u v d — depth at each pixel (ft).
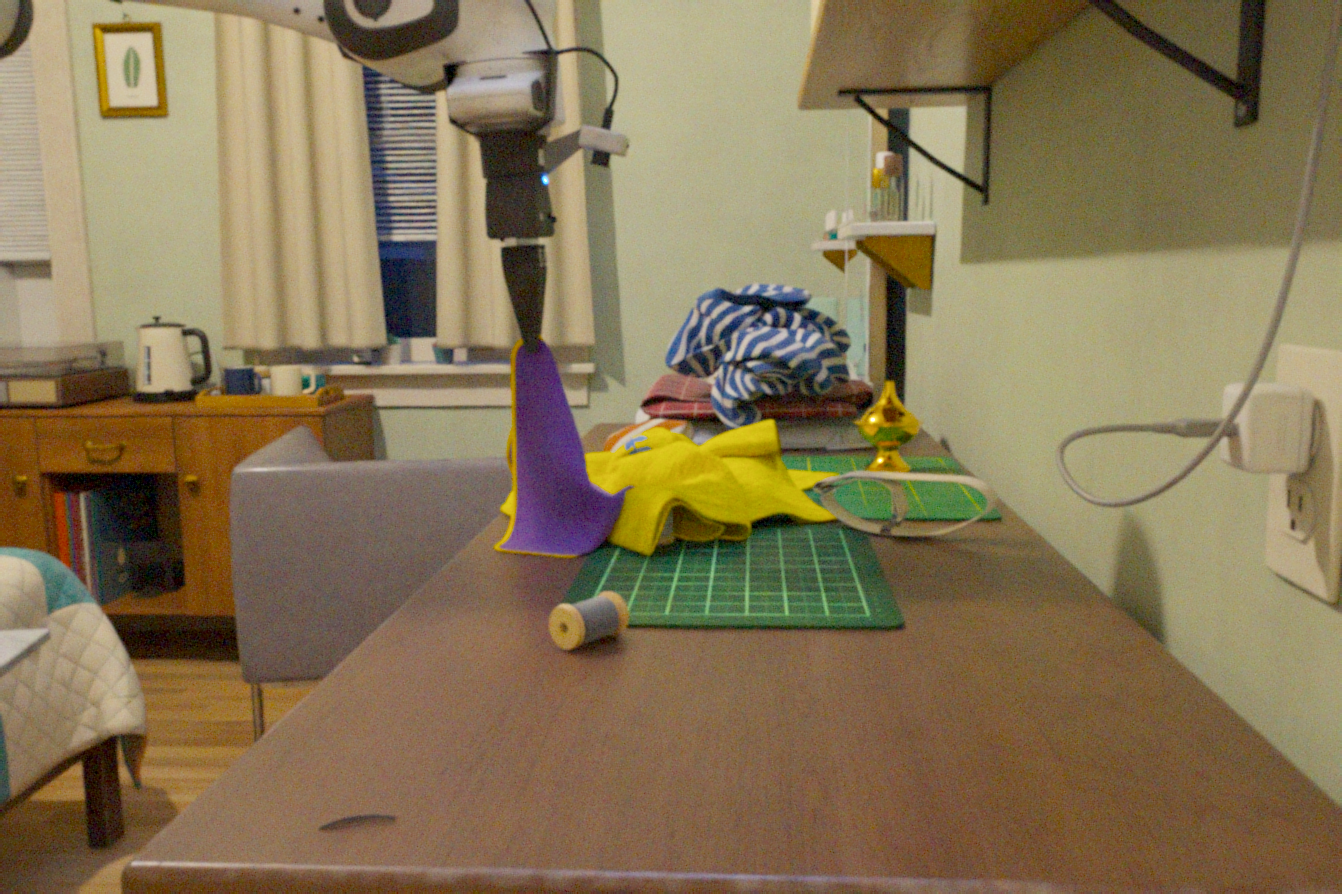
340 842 1.512
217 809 1.612
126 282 11.821
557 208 11.052
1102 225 2.984
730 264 11.387
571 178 11.093
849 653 2.237
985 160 4.421
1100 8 2.086
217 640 11.911
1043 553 3.012
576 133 3.141
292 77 10.863
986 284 4.471
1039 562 2.919
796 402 4.969
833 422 5.024
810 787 1.655
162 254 11.753
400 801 1.628
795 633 2.366
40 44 11.467
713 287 11.431
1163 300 2.541
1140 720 1.887
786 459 4.546
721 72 11.124
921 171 6.204
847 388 5.080
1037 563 2.909
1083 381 3.157
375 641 2.350
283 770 1.737
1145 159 2.657
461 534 7.690
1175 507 2.471
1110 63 2.917
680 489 3.134
